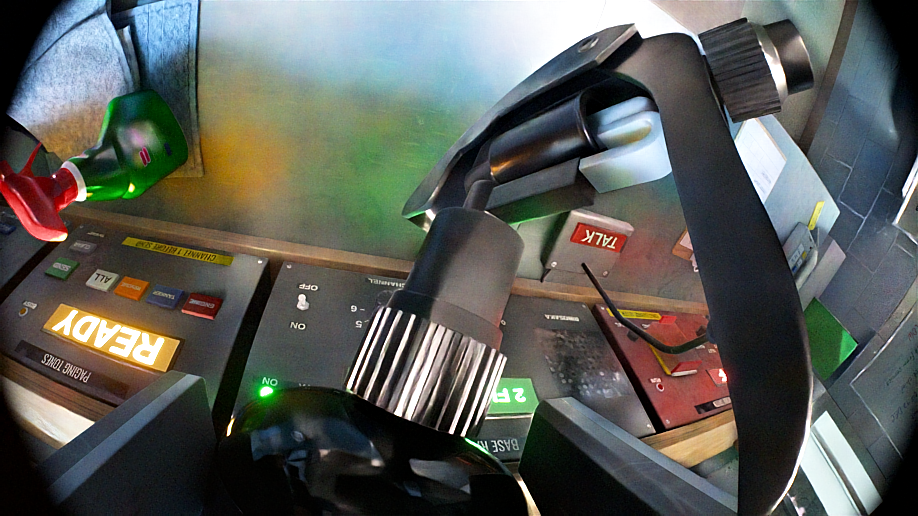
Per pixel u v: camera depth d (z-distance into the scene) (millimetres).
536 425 60
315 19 271
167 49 231
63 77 149
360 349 64
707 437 369
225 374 253
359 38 296
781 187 520
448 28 306
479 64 336
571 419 54
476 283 68
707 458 563
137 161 215
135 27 196
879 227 818
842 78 931
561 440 52
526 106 91
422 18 295
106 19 159
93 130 221
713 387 442
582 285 562
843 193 1045
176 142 278
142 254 303
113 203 312
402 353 59
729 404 413
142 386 191
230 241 377
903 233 671
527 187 71
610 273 558
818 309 1026
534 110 85
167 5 200
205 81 274
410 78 333
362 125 355
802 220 606
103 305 222
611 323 513
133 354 204
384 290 421
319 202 399
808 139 1257
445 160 99
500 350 396
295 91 314
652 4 301
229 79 283
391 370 57
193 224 372
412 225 442
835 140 1066
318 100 326
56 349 152
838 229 1084
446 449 52
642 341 496
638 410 366
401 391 55
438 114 363
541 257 510
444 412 56
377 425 51
